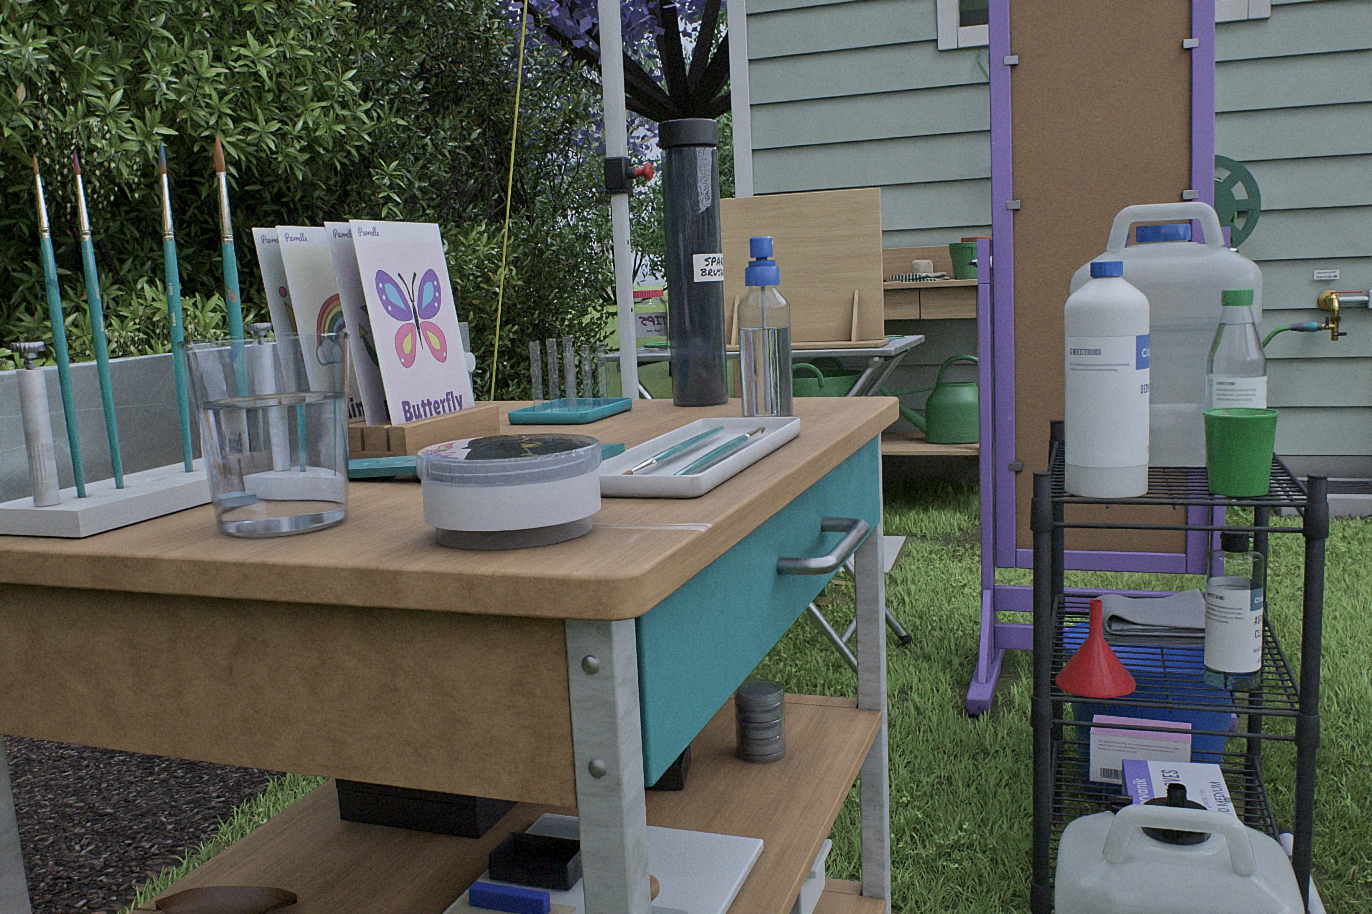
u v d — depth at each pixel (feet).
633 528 1.673
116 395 2.290
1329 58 12.131
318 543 1.674
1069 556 7.517
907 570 10.649
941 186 13.692
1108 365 4.109
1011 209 7.307
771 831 2.573
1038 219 7.282
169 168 10.768
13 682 1.869
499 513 1.551
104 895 5.481
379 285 2.462
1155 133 6.977
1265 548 5.236
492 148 17.242
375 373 2.509
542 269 15.911
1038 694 4.257
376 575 1.522
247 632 1.683
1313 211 12.414
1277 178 12.472
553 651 1.514
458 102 17.240
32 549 1.733
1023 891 5.062
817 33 13.877
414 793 2.639
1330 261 12.433
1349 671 7.547
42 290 10.061
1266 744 6.555
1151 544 7.355
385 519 1.829
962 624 8.915
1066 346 4.242
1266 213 12.573
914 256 13.809
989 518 7.585
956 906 5.070
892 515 13.073
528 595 1.449
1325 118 12.228
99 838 6.053
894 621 8.623
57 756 7.234
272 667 1.678
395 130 12.098
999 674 7.797
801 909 2.840
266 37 10.662
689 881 2.324
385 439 2.415
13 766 7.077
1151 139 6.990
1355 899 4.920
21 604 1.834
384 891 2.388
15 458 2.072
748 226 7.513
